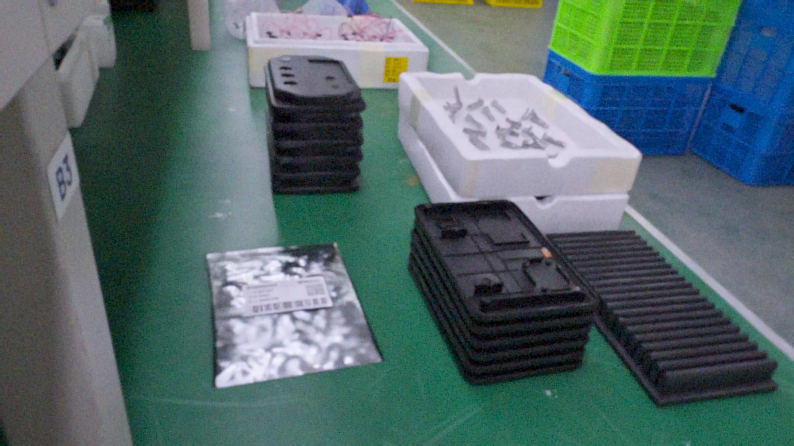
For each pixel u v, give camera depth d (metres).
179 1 1.746
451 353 0.542
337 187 0.795
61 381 0.246
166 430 0.447
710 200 2.646
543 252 0.575
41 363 0.239
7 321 0.225
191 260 0.637
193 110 1.011
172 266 0.624
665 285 0.626
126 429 0.310
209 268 0.617
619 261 0.659
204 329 0.546
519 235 0.603
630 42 2.686
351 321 0.557
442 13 5.824
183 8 1.672
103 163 0.812
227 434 0.448
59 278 0.221
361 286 0.624
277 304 0.560
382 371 0.520
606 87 3.003
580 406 0.506
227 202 0.751
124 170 0.800
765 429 0.502
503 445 0.463
